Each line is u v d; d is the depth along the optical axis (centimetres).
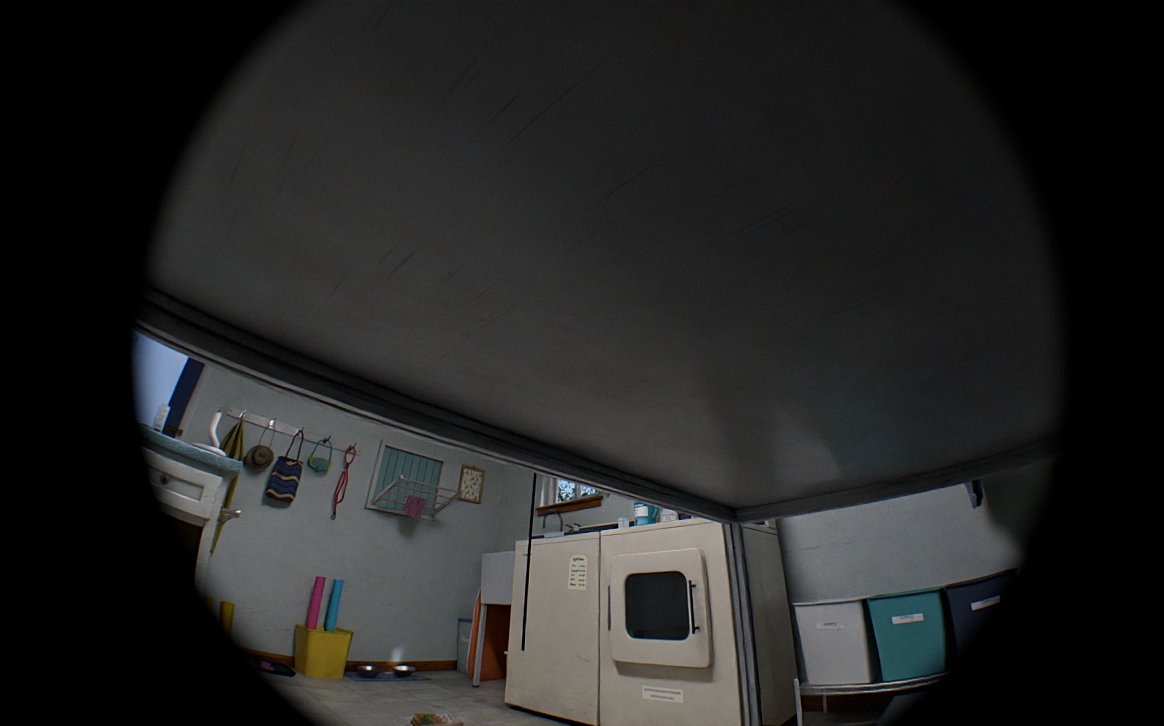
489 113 24.2
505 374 52.4
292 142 24.9
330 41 19.8
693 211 30.7
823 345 46.5
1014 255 33.1
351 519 292.8
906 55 20.2
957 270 35.3
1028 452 84.1
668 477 94.7
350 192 28.7
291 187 28.0
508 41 20.7
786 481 99.4
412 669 267.2
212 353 40.5
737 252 34.3
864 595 185.4
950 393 58.0
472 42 20.6
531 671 202.9
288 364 47.4
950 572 164.9
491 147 26.2
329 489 288.3
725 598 156.8
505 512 389.8
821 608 163.2
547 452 75.5
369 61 21.0
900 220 30.7
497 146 26.1
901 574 178.7
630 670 168.2
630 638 171.7
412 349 47.3
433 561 329.5
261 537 242.4
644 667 164.9
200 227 30.4
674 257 34.8
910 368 51.3
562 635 200.7
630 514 297.2
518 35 20.4
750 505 123.6
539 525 353.0
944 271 35.5
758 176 28.0
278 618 230.5
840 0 18.2
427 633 302.4
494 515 391.2
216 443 110.9
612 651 173.9
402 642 285.6
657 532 189.2
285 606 237.1
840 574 196.7
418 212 30.6
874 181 27.8
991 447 83.2
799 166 27.2
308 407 296.5
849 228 31.7
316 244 33.0
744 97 23.3
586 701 176.2
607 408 61.5
